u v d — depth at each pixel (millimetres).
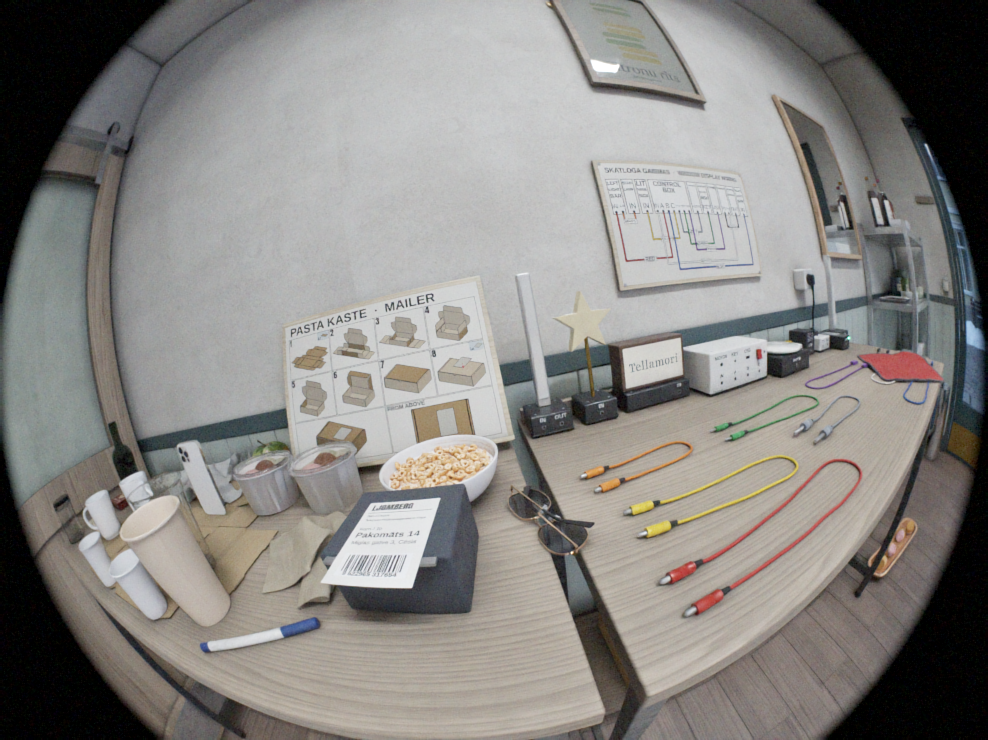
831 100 526
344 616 219
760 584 155
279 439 669
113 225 474
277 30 422
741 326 701
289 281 609
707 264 659
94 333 429
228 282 592
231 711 342
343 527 253
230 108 482
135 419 619
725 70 546
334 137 553
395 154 577
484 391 557
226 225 563
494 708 128
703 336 697
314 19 436
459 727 114
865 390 327
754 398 486
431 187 599
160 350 596
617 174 606
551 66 549
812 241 680
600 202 629
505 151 594
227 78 445
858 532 127
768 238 669
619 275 650
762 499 246
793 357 524
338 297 627
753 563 179
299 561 282
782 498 232
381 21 475
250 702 101
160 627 128
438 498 285
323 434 541
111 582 135
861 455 208
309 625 195
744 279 686
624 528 286
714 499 280
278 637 177
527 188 614
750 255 662
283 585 252
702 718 365
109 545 220
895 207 554
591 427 560
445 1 472
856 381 374
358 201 591
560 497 370
